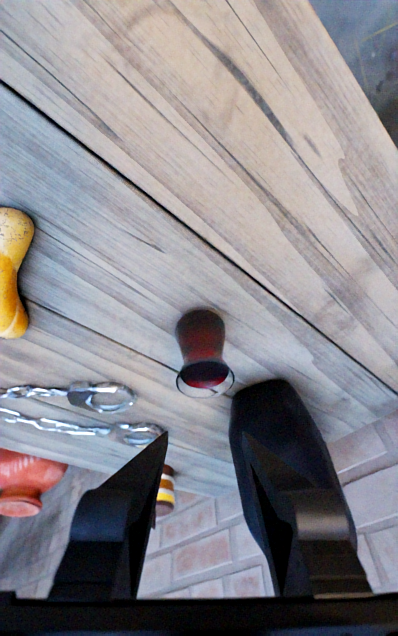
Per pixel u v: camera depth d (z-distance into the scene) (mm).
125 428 475
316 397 485
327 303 355
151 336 364
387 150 248
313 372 440
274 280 326
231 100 217
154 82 206
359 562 95
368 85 1031
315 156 247
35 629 77
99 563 92
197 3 182
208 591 687
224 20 189
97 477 1401
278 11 188
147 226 274
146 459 144
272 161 247
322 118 229
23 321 308
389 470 535
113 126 221
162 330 359
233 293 332
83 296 318
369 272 330
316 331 386
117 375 407
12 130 217
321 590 88
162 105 216
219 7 184
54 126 219
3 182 239
